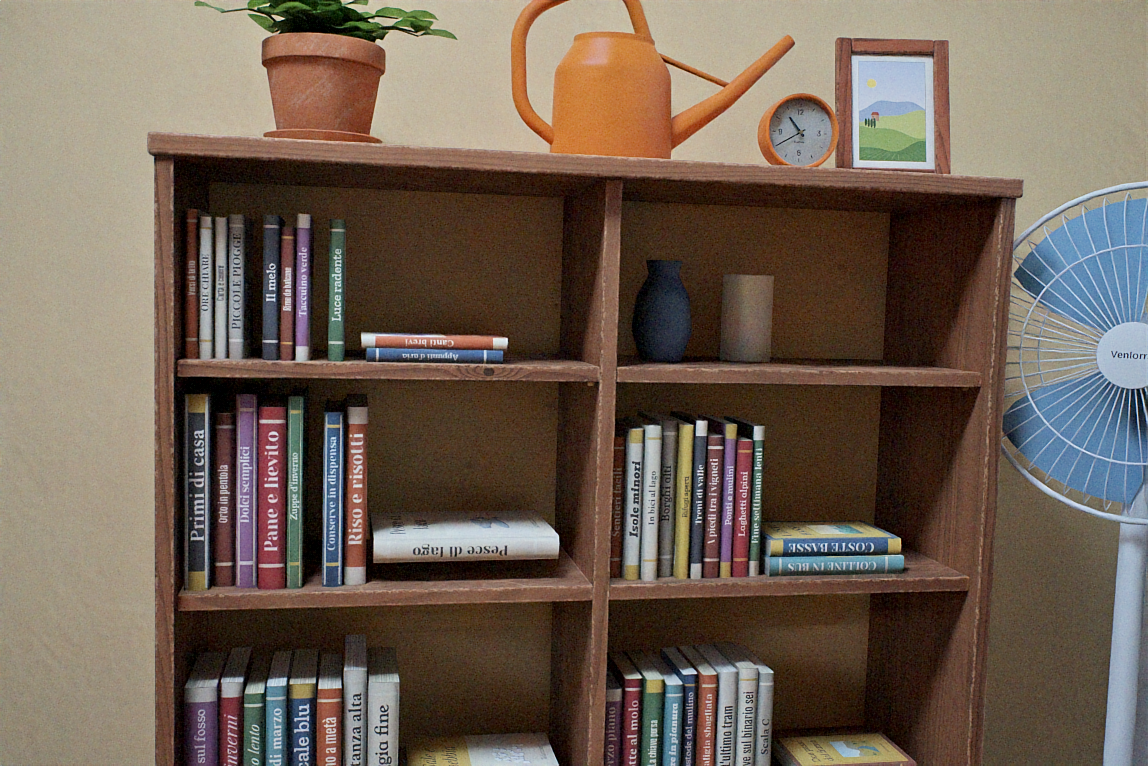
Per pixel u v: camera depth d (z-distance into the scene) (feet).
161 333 3.771
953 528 4.649
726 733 4.451
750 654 4.686
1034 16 5.385
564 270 4.883
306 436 4.295
